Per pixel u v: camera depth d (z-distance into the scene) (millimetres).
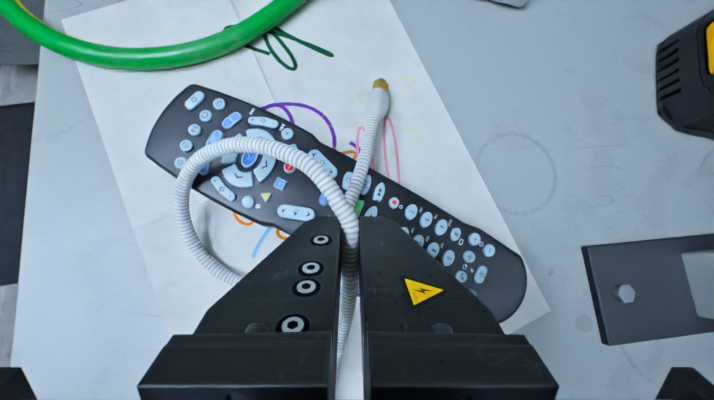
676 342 201
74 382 169
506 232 204
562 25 239
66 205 185
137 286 180
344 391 178
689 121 215
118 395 170
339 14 223
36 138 191
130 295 179
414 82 218
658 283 201
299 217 168
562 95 227
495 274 173
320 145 179
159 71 204
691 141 229
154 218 187
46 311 174
